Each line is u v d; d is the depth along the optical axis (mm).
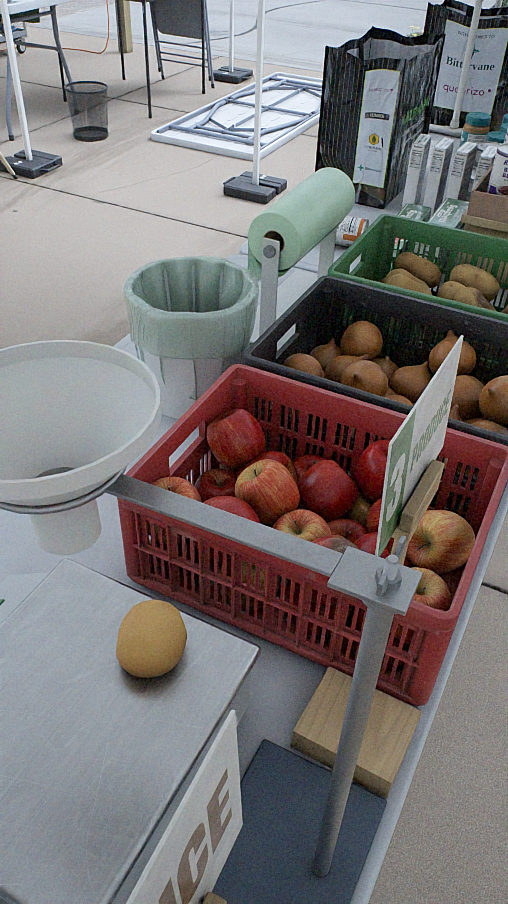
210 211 3727
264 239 1261
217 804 316
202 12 5037
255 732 791
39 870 580
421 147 1770
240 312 1099
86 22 7210
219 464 1047
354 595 407
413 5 8496
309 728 760
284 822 710
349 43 1866
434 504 1036
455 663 1725
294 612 812
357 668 462
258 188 3840
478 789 1498
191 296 1253
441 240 1433
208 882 337
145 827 607
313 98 5299
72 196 3824
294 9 8077
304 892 663
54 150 4354
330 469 931
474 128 2189
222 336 1103
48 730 670
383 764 733
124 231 3512
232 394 1040
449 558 819
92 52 6252
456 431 929
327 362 1235
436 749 1561
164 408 1204
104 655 732
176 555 863
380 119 1788
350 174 1902
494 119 2365
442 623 710
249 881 669
